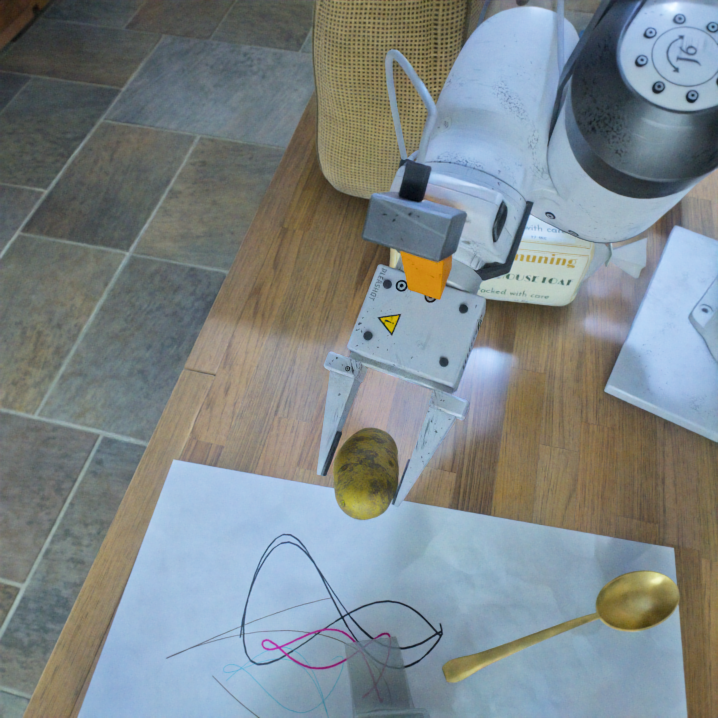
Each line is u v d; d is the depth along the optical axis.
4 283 2.028
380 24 0.686
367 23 0.689
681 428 0.725
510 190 0.412
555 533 0.657
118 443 1.717
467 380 0.761
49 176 2.307
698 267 0.840
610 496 0.680
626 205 0.386
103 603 0.620
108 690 0.577
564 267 0.745
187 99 2.560
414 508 0.672
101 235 2.143
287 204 0.927
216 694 0.575
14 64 2.701
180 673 0.585
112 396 1.797
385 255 0.871
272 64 2.695
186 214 2.198
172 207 2.217
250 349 0.785
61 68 2.683
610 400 0.745
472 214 0.359
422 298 0.424
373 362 0.436
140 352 1.880
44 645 1.437
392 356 0.421
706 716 0.565
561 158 0.396
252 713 0.567
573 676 0.583
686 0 0.327
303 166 0.972
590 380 0.760
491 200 0.357
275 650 0.596
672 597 0.607
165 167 2.333
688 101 0.312
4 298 1.994
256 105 2.537
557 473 0.695
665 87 0.314
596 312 0.817
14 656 1.424
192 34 2.824
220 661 0.590
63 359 1.867
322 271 0.855
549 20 0.422
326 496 0.680
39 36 2.821
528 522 0.664
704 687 0.578
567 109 0.359
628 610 0.612
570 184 0.403
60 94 2.581
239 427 0.726
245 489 0.684
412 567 0.638
